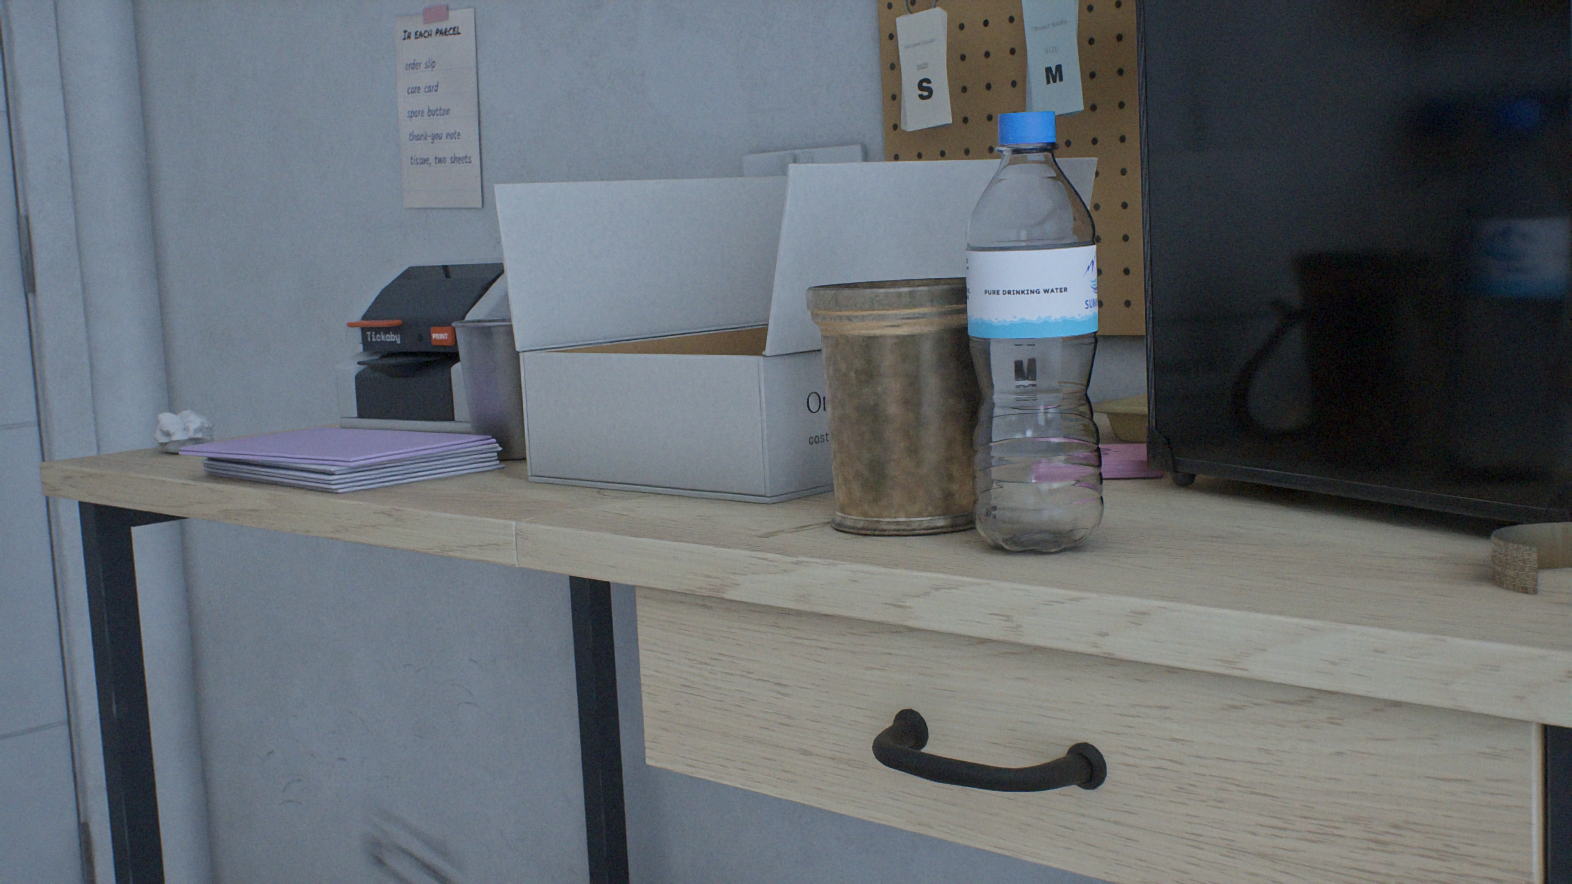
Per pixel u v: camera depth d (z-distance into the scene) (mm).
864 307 913
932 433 925
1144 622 755
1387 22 857
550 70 1882
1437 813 692
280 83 2242
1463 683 662
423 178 2055
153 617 2538
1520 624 678
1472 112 818
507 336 1311
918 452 925
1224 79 960
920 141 1529
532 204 1220
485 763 2110
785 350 1057
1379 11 861
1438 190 840
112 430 2484
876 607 859
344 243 2186
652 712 1007
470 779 2135
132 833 1504
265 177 2292
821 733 917
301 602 2355
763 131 1681
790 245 1035
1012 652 826
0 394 2377
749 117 1692
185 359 2491
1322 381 918
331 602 2304
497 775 2096
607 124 1831
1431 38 835
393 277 1593
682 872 1888
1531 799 666
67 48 2417
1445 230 839
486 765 2109
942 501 932
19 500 2401
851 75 1599
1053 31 1371
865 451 933
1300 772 731
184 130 2419
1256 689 741
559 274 1232
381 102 2098
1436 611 705
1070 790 813
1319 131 903
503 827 2101
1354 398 900
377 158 2117
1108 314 1420
